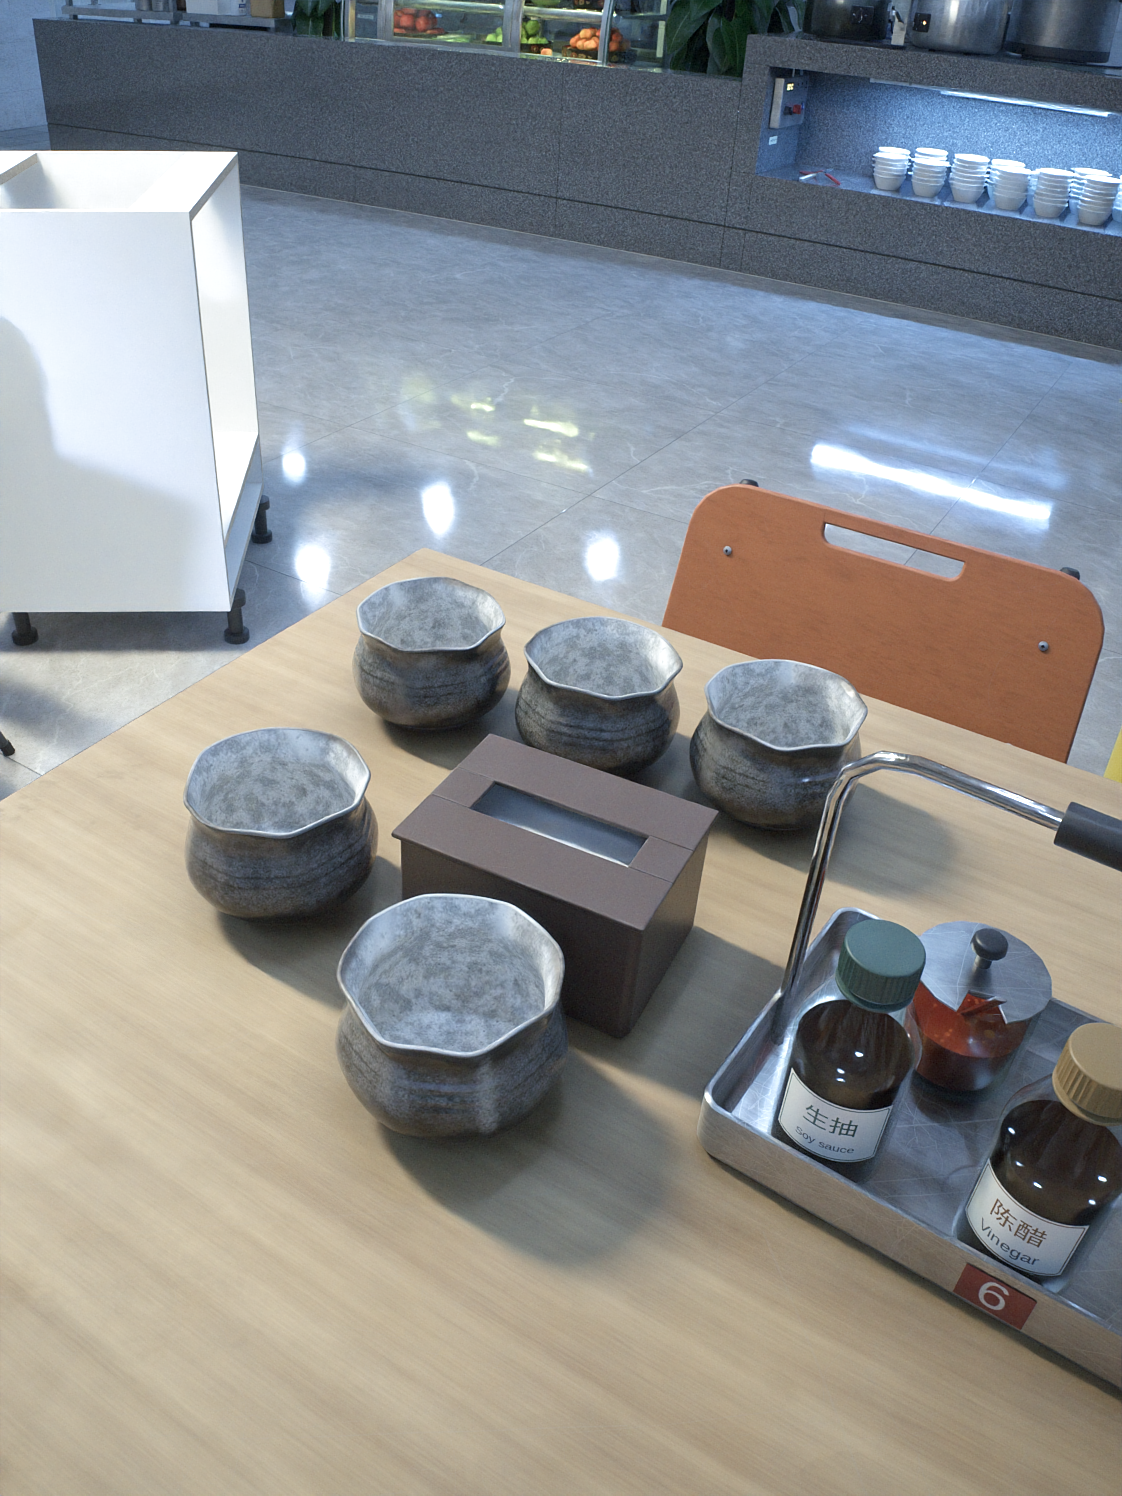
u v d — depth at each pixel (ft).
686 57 16.987
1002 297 14.919
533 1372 1.502
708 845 2.390
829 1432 1.448
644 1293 1.598
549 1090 1.761
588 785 2.091
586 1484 1.389
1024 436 11.685
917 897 2.285
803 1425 1.455
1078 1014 1.886
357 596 3.184
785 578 3.384
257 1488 1.369
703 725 2.419
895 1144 1.798
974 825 2.477
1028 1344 1.549
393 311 14.307
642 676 2.664
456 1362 1.509
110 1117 1.795
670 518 9.644
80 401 6.596
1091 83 13.246
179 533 7.105
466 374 12.434
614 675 2.698
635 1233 1.673
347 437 10.825
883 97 15.840
